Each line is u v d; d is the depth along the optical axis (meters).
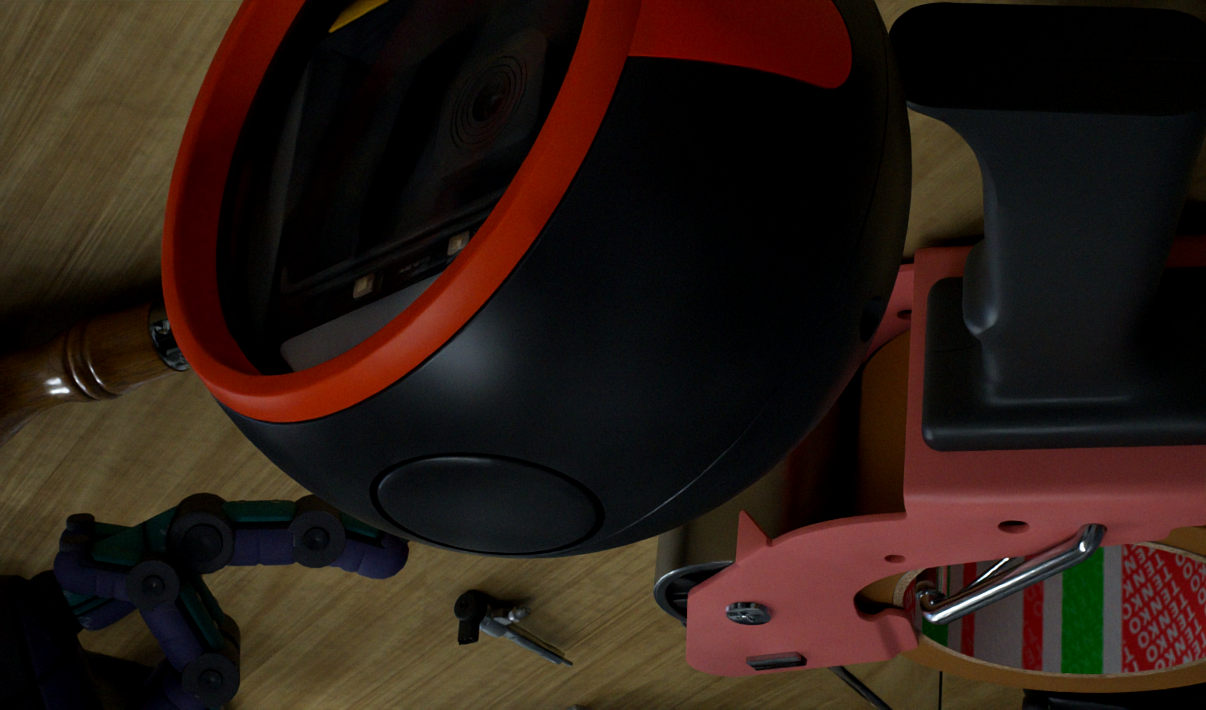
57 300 0.577
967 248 0.512
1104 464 0.481
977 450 0.489
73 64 0.491
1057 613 0.579
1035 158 0.411
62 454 0.650
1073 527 0.490
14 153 0.522
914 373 0.501
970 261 0.472
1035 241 0.434
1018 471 0.485
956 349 0.493
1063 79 0.402
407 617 0.728
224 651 0.497
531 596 0.706
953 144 0.488
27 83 0.498
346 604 0.723
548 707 0.783
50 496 0.675
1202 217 0.503
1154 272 0.443
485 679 0.766
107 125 0.509
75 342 0.568
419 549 0.684
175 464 0.650
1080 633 0.576
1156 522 0.485
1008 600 0.579
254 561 0.500
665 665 0.742
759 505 0.533
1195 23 0.405
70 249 0.556
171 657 0.495
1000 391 0.482
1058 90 0.401
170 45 0.482
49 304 0.579
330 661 0.764
